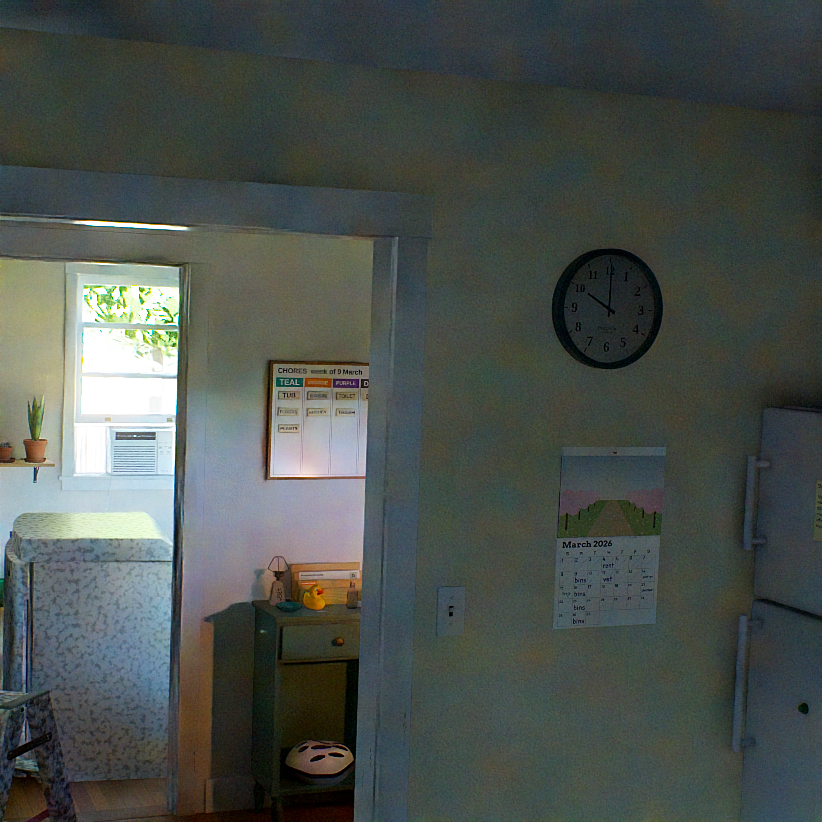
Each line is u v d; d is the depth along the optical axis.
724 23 2.502
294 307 5.261
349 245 5.324
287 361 5.254
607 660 3.391
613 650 3.395
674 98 3.331
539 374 3.264
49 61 2.801
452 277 3.164
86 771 5.535
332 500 5.375
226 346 5.175
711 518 3.473
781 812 3.397
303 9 2.518
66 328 9.132
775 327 3.502
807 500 3.320
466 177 3.158
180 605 5.179
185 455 5.131
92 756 5.537
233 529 5.237
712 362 3.440
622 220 3.316
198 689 5.215
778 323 3.504
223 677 5.265
